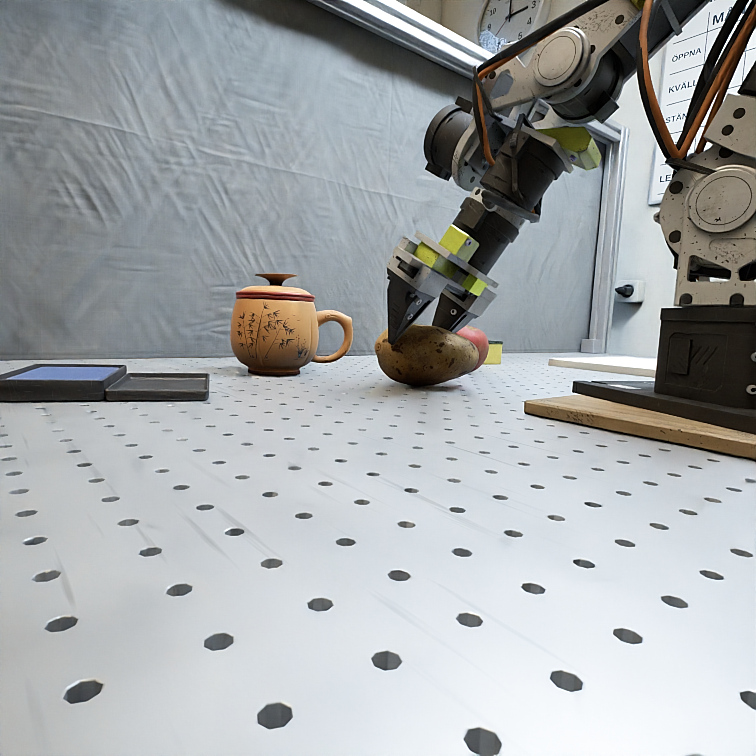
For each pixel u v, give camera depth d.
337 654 0.107
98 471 0.219
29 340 0.626
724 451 0.296
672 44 1.447
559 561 0.154
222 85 0.735
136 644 0.108
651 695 0.100
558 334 1.326
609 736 0.089
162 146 0.692
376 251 0.936
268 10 0.764
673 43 1.445
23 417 0.314
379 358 0.521
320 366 0.702
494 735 0.089
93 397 0.372
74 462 0.229
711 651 0.114
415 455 0.267
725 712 0.096
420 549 0.158
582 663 0.108
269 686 0.097
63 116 0.619
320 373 0.619
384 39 0.896
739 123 0.342
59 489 0.195
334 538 0.163
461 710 0.094
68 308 0.644
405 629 0.117
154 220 0.696
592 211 1.354
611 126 1.290
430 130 0.517
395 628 0.117
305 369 0.656
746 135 0.340
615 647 0.114
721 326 0.348
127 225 0.673
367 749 0.084
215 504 0.187
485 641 0.114
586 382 0.454
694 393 0.367
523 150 0.454
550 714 0.094
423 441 0.298
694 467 0.271
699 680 0.104
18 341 0.621
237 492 0.201
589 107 0.445
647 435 0.329
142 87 0.667
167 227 0.708
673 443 0.318
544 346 1.299
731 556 0.163
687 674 0.106
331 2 0.798
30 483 0.200
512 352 1.205
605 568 0.151
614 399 0.411
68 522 0.166
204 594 0.128
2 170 0.594
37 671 0.099
